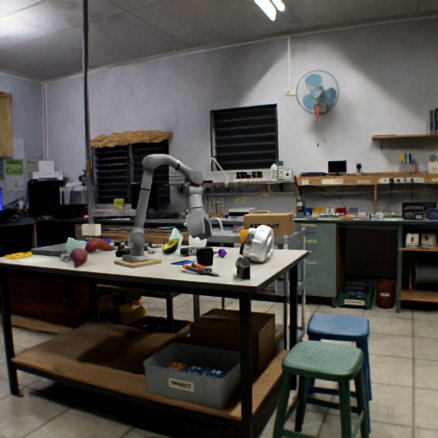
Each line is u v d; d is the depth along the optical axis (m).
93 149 5.461
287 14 3.766
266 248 1.789
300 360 1.498
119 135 5.091
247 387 1.511
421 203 3.500
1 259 2.080
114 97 5.218
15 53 4.508
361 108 3.970
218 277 1.574
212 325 2.021
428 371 2.273
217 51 4.565
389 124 3.872
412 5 3.502
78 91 5.470
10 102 5.151
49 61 4.901
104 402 2.068
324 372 1.401
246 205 4.572
